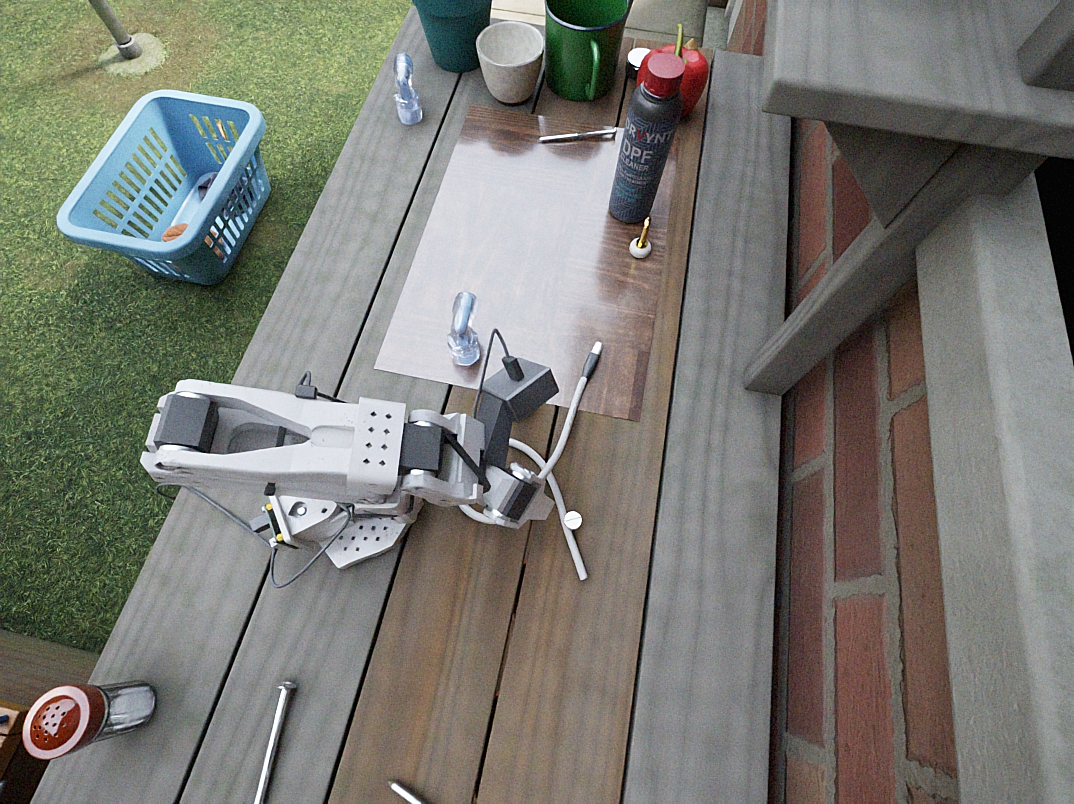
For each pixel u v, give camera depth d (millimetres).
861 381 424
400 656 442
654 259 598
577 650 444
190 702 428
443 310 571
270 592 461
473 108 690
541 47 638
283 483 333
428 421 339
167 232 1582
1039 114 227
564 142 667
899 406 369
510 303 575
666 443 521
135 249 1347
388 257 601
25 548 1298
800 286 588
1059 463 227
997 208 282
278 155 1800
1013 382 242
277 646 444
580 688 433
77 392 1459
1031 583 210
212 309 1563
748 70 721
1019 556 215
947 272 293
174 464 288
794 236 638
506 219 619
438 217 620
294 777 409
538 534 481
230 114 1560
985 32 248
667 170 650
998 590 221
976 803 211
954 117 234
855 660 361
